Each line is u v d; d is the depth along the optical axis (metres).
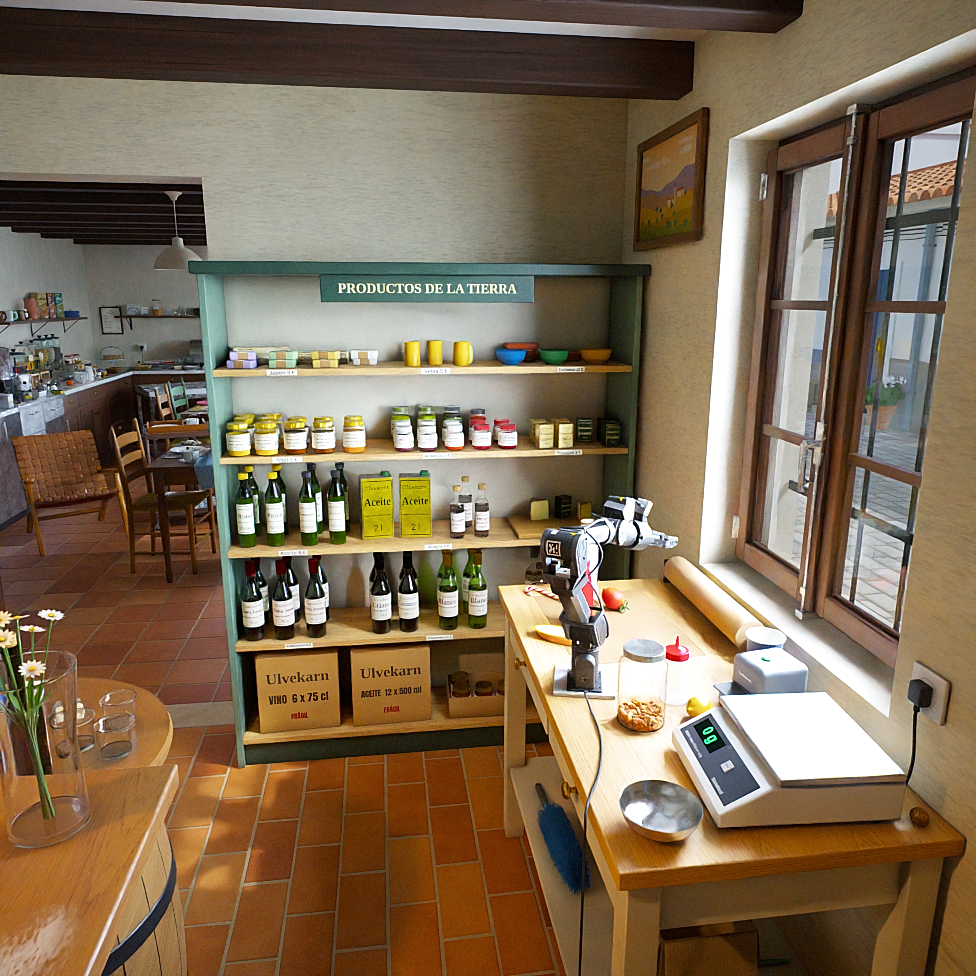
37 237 7.927
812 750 1.347
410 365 2.707
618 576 3.000
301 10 2.024
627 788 1.344
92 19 2.038
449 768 2.917
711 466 2.275
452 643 3.253
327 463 3.000
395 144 2.780
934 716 1.336
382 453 2.718
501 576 3.213
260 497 2.995
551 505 3.170
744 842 1.272
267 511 2.741
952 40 1.270
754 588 2.143
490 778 2.858
